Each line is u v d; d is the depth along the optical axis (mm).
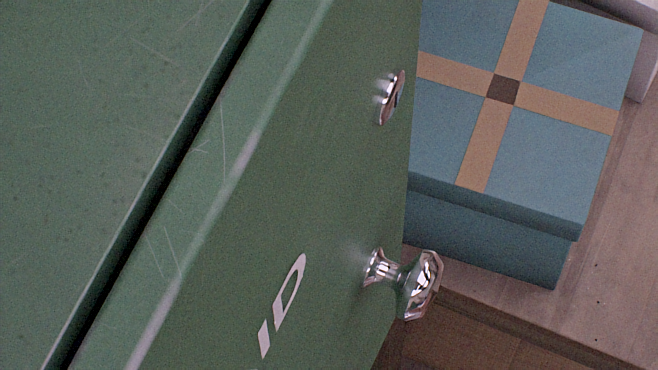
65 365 470
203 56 385
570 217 1066
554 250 1132
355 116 488
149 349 356
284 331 520
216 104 381
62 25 390
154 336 357
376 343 801
